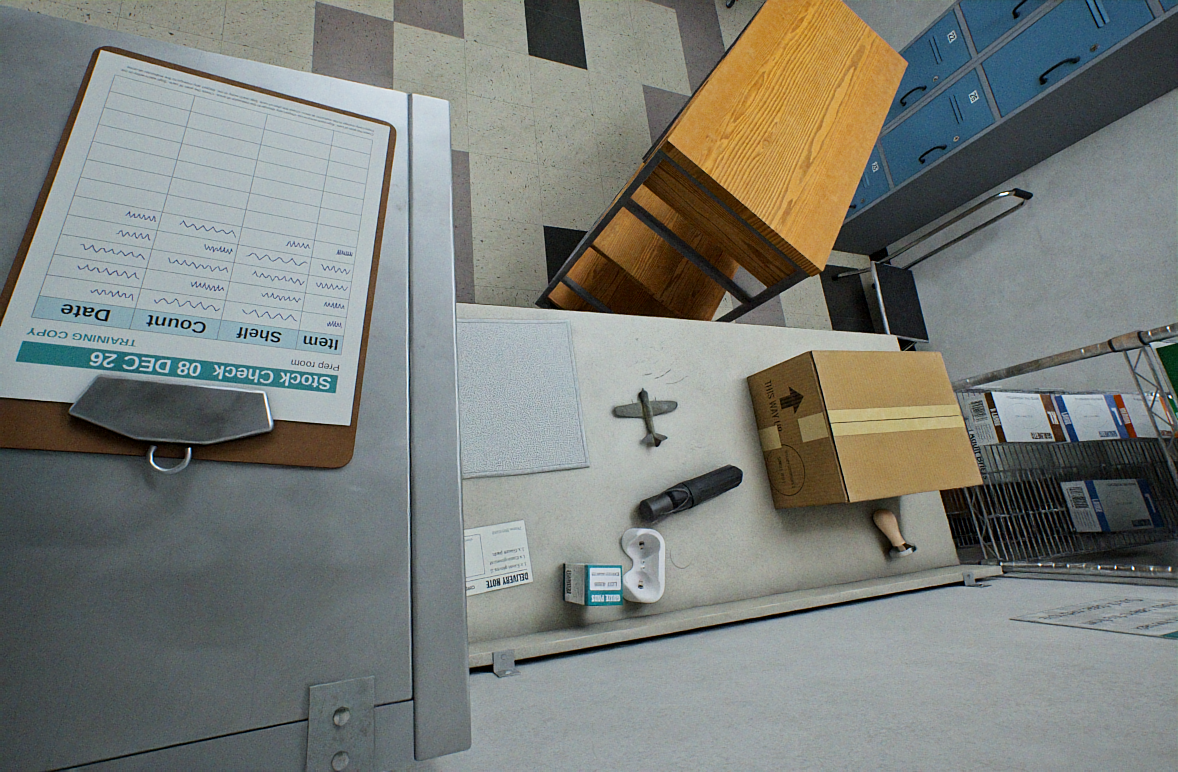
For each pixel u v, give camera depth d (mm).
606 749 485
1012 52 1985
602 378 1101
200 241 403
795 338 1334
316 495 385
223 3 2034
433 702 372
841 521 1217
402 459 414
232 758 327
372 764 347
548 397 1042
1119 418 1500
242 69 460
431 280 465
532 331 1071
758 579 1095
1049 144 2159
